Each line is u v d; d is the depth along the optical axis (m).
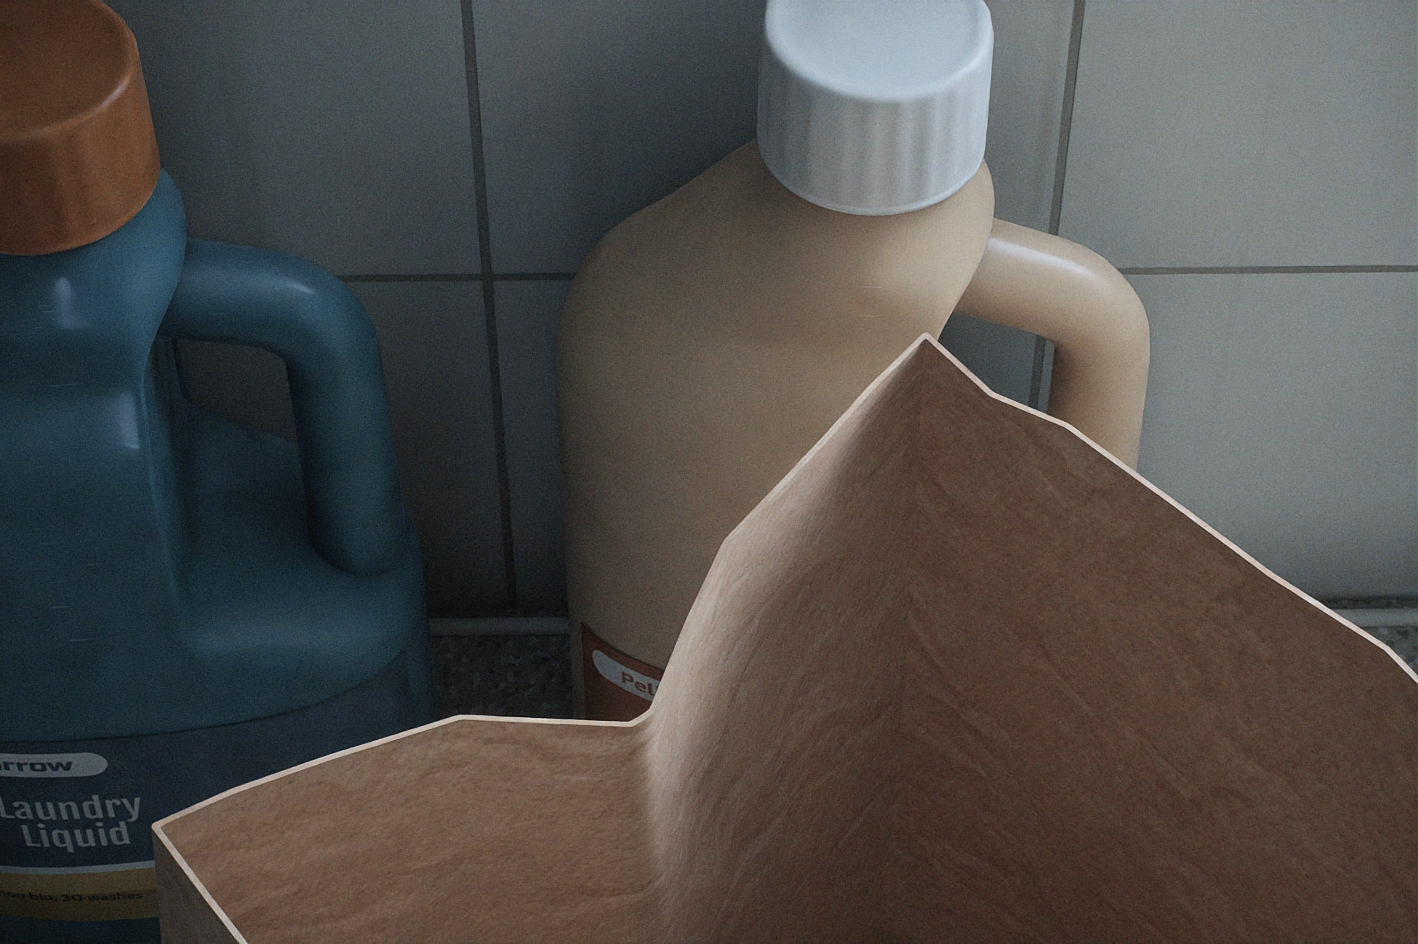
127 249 0.685
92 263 0.681
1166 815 0.533
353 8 0.755
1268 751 0.500
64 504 0.709
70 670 0.753
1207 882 0.540
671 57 0.768
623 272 0.728
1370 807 0.486
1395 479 0.892
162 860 0.453
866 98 0.655
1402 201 0.808
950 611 0.559
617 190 0.802
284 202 0.804
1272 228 0.815
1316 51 0.769
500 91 0.776
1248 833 0.515
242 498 0.789
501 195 0.803
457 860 0.493
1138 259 0.823
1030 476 0.513
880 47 0.665
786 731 0.553
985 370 0.855
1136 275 0.828
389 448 0.763
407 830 0.480
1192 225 0.814
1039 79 0.775
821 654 0.549
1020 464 0.513
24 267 0.678
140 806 0.797
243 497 0.789
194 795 0.796
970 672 0.563
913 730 0.592
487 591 0.925
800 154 0.675
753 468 0.721
